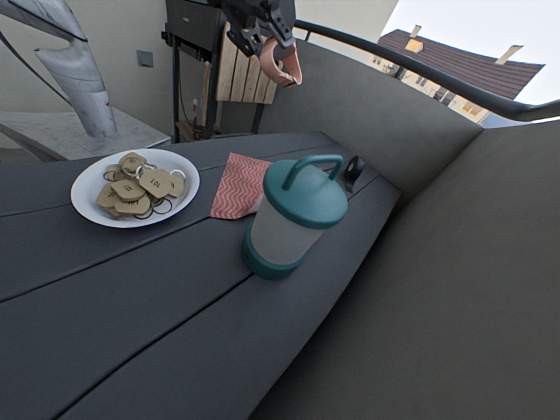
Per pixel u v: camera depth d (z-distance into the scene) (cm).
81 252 17.2
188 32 59.0
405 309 19.5
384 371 13.9
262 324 20.0
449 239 23.0
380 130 70.0
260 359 17.1
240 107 128.1
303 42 77.9
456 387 9.1
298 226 16.2
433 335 13.0
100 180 22.1
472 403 8.4
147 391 12.3
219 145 44.5
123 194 19.4
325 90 80.2
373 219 45.4
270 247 19.9
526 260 11.4
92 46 68.2
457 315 12.6
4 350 11.9
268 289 23.5
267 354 17.7
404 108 60.9
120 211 19.0
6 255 15.0
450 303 14.2
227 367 15.5
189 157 37.0
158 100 105.0
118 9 66.6
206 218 28.4
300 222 15.0
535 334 8.6
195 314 19.0
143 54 81.0
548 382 7.6
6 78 62.4
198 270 21.9
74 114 48.7
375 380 13.7
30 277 14.4
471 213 22.5
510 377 8.2
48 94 68.9
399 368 12.9
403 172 69.1
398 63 59.4
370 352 17.8
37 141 37.0
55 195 20.2
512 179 19.4
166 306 17.5
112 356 12.9
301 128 97.5
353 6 150.9
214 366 15.2
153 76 93.0
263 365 16.8
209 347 16.3
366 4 159.1
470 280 14.2
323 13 137.3
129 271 18.2
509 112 43.8
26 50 61.1
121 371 12.5
